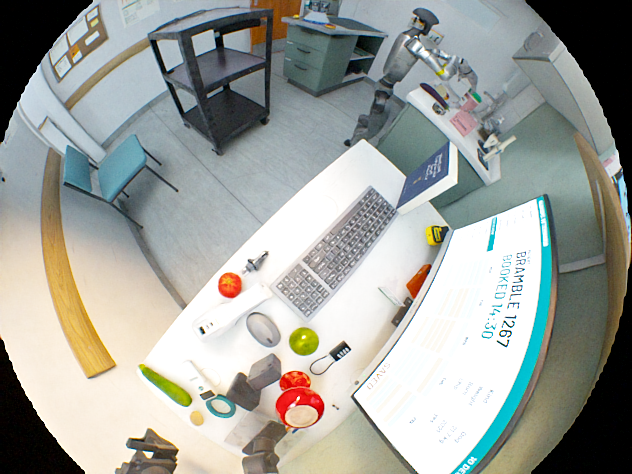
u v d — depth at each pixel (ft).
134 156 2.356
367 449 0.769
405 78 5.025
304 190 1.702
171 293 3.107
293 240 1.578
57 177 0.880
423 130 2.248
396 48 1.598
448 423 0.335
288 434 1.084
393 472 0.441
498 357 0.377
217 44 2.568
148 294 2.341
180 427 0.863
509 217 0.763
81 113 1.687
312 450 1.050
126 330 1.330
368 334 1.490
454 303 0.871
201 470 0.515
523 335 0.322
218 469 0.634
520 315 0.392
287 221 1.607
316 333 1.298
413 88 5.176
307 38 3.225
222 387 1.164
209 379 1.161
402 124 2.450
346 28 2.917
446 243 1.398
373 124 3.183
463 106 2.129
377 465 0.569
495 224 0.886
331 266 1.502
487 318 0.572
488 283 0.701
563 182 0.481
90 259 1.352
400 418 0.540
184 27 1.014
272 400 1.209
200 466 0.556
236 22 1.358
